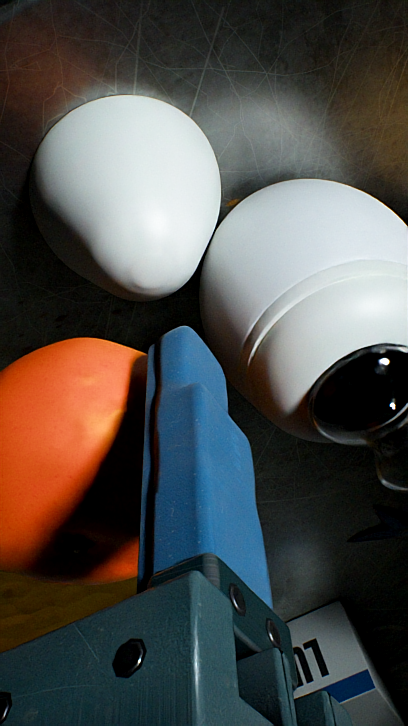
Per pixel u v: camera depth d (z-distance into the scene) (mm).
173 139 229
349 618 524
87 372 158
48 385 156
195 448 122
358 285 210
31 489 154
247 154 262
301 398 220
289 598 507
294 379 216
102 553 168
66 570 171
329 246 218
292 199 236
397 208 295
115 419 153
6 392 160
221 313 236
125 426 154
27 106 232
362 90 255
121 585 428
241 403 354
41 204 237
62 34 219
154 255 214
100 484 154
